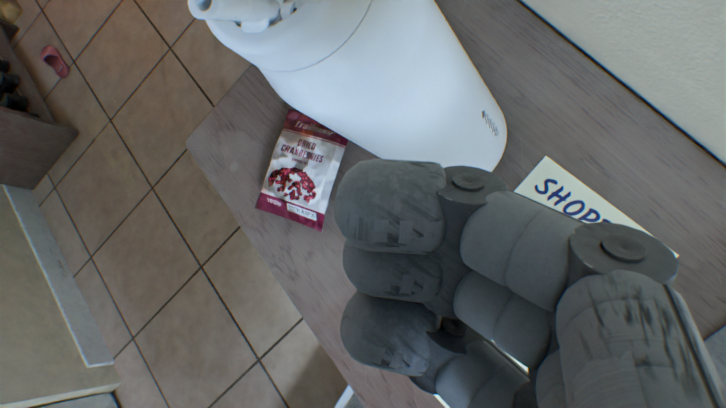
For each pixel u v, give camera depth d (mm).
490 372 91
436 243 81
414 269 91
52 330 1482
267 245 432
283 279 420
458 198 78
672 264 65
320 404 1258
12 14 1983
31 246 1646
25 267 1575
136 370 1510
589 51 350
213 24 179
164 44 1659
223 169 462
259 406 1326
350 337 97
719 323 297
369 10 176
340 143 397
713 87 249
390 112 219
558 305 67
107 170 1682
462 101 259
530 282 71
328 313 400
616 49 309
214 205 1481
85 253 1668
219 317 1417
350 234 82
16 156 1679
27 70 1937
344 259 94
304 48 171
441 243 81
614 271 64
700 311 302
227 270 1429
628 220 323
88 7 1843
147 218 1579
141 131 1644
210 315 1431
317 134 405
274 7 169
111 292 1596
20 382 1300
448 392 94
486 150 323
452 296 92
